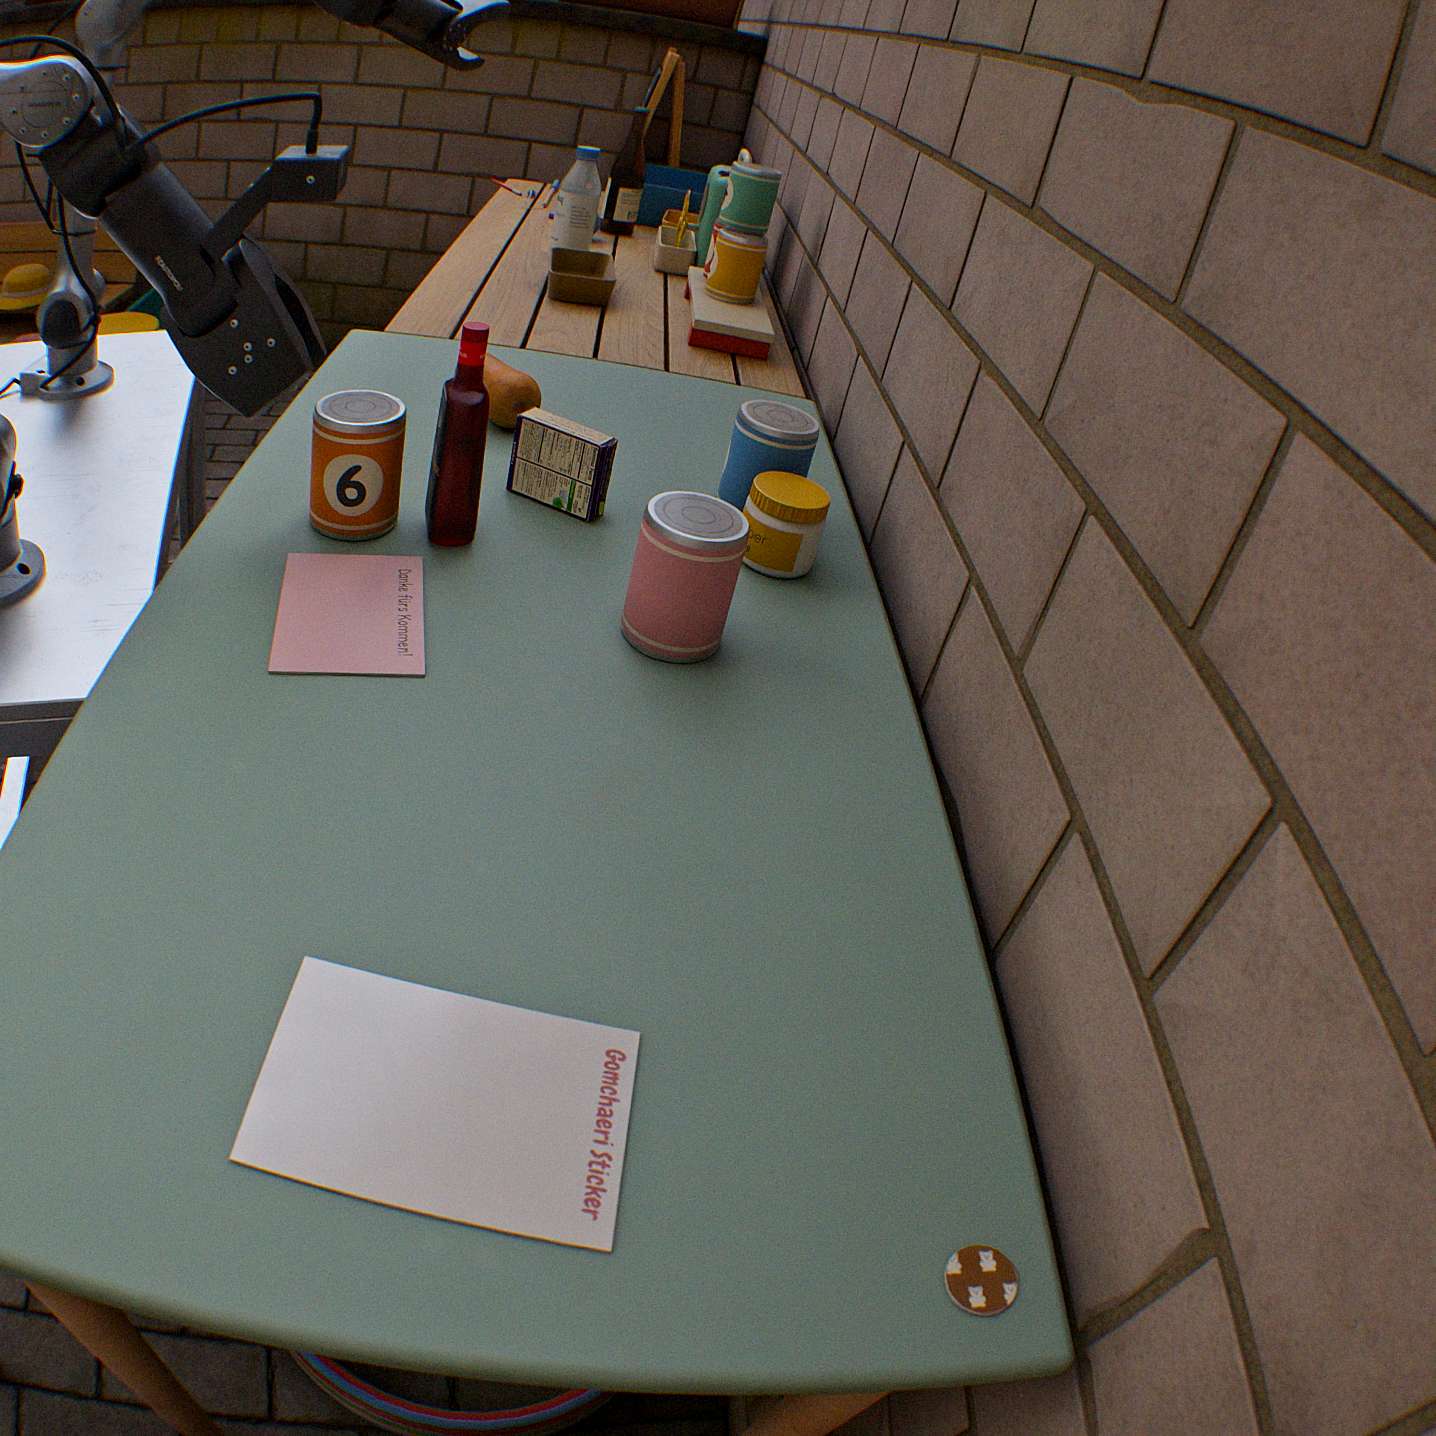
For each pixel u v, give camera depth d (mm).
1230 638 427
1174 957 440
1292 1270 306
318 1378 857
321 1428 864
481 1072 469
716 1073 499
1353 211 333
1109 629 537
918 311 927
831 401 1227
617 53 2386
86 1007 437
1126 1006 467
